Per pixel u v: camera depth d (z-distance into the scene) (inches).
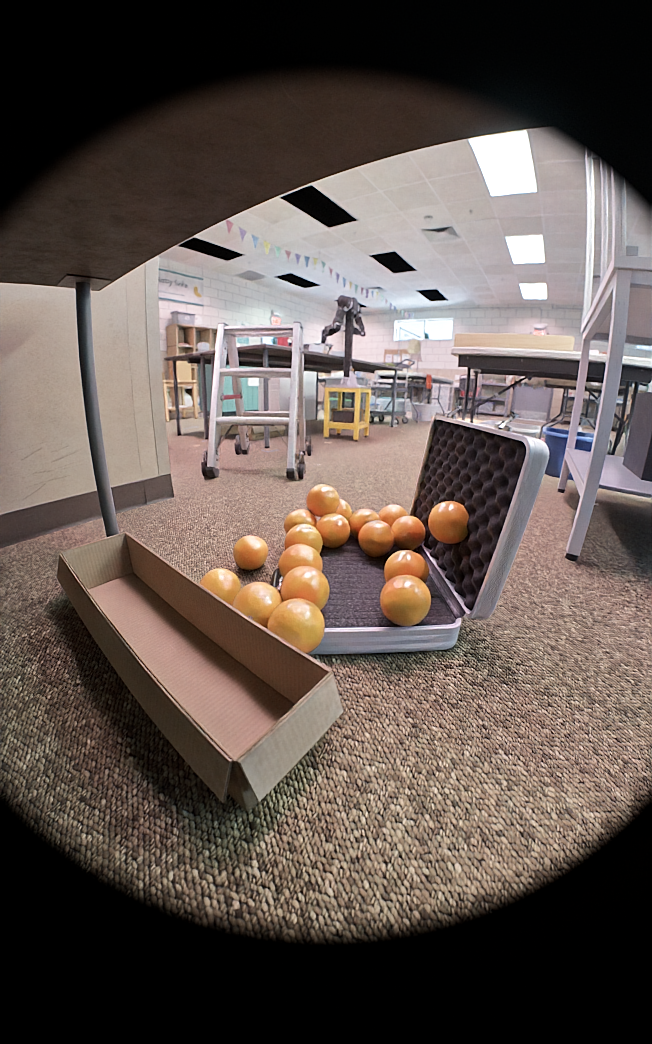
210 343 251.68
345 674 19.94
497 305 308.61
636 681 17.57
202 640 22.01
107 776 12.50
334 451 94.20
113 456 42.59
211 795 12.49
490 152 95.93
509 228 154.80
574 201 114.98
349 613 22.69
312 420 188.88
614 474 37.23
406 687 18.94
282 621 17.84
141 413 44.58
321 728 13.72
